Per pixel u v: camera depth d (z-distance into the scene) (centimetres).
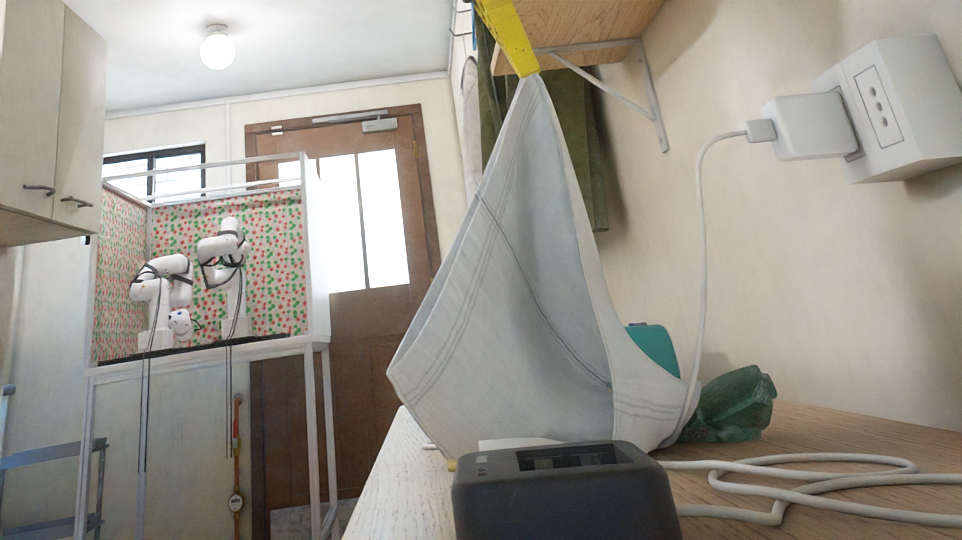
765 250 80.6
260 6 373.3
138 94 472.1
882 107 52.8
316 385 438.4
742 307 88.3
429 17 410.0
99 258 374.1
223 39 383.3
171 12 368.7
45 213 209.4
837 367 70.8
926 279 57.2
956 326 55.2
